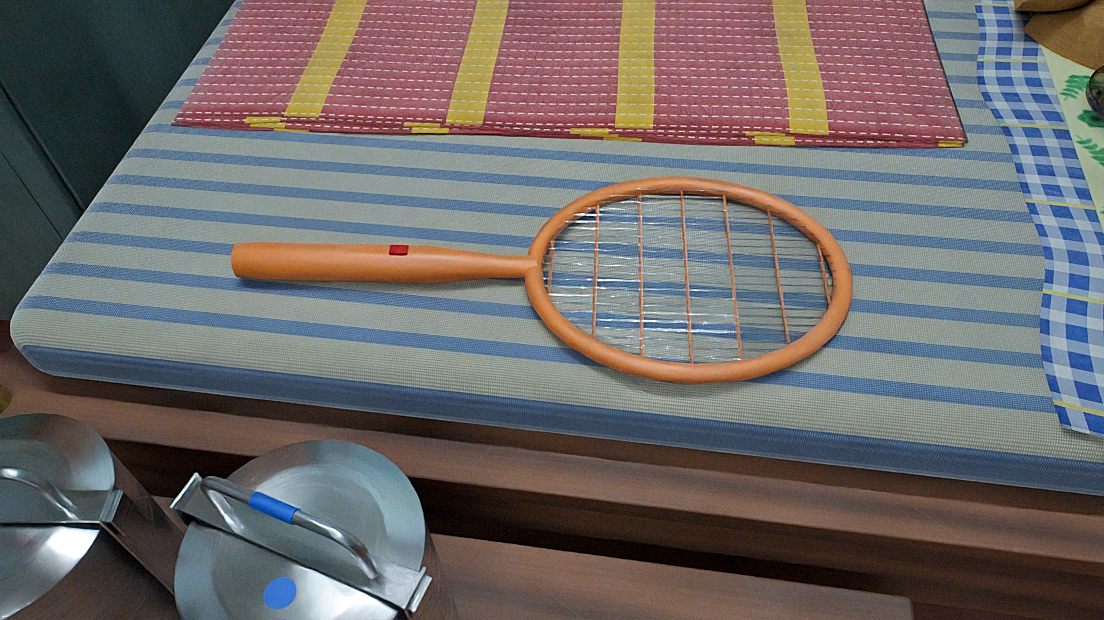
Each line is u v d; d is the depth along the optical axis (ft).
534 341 1.997
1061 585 2.002
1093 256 2.070
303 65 2.702
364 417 2.181
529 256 2.075
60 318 2.126
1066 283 2.022
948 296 2.019
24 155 3.041
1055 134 2.354
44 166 3.084
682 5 2.821
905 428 1.838
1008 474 1.862
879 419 1.845
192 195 2.381
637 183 2.237
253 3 2.950
